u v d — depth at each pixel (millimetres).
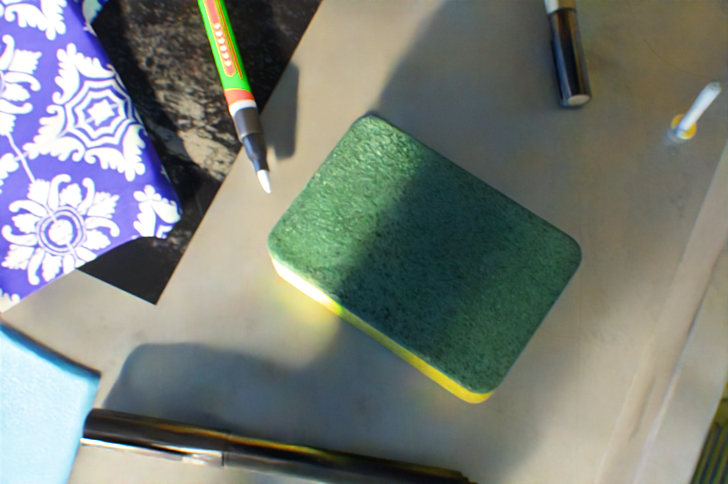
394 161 345
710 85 342
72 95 381
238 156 380
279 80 389
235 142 381
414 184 343
